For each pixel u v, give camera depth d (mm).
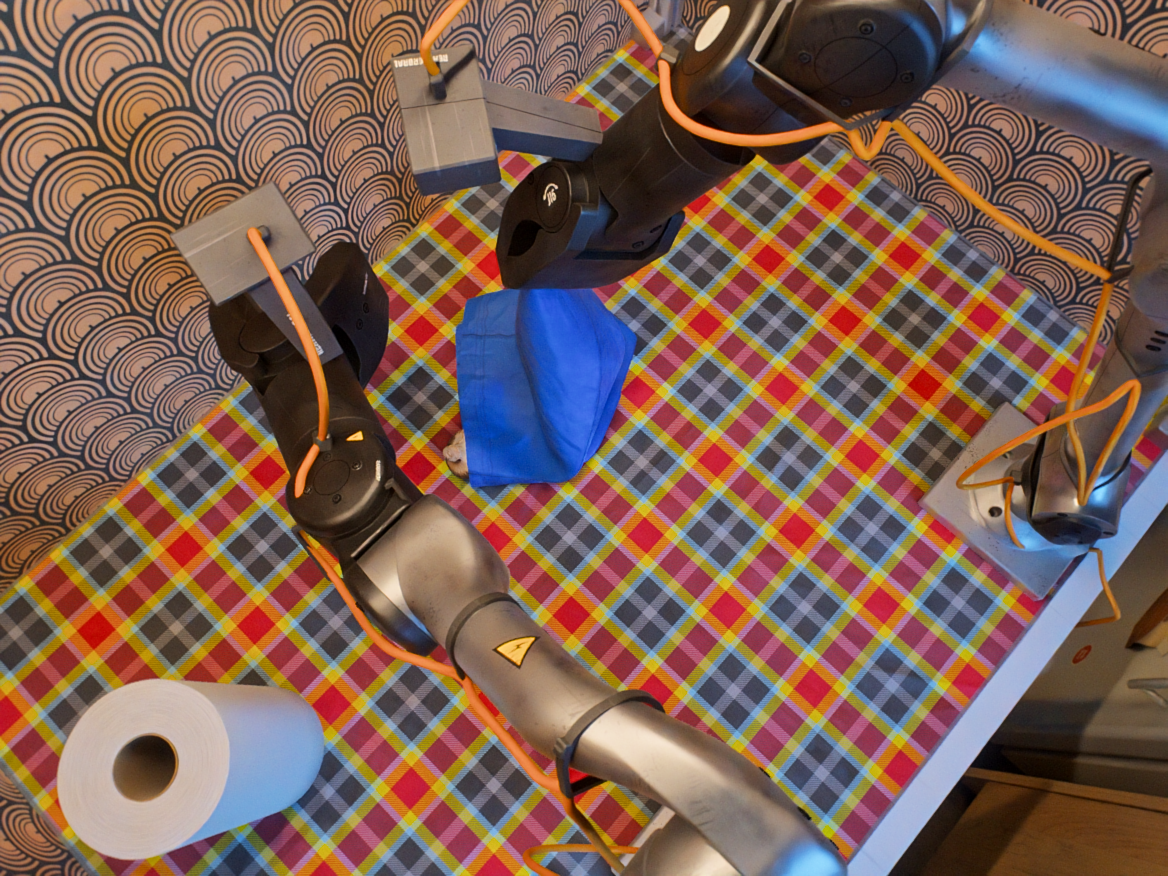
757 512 866
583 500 867
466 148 457
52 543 840
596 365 759
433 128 458
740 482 875
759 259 947
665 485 873
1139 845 976
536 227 594
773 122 432
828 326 926
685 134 458
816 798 791
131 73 554
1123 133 384
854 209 967
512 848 775
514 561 848
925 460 885
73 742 578
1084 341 925
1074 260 458
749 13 406
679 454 882
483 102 461
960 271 947
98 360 713
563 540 855
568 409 774
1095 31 375
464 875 768
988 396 906
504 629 404
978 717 816
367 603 454
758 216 962
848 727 809
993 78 379
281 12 611
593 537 856
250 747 617
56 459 759
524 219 574
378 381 900
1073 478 708
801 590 845
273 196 497
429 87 461
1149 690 1072
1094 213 814
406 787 788
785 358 914
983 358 918
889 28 351
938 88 838
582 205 522
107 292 668
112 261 650
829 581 848
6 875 678
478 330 909
